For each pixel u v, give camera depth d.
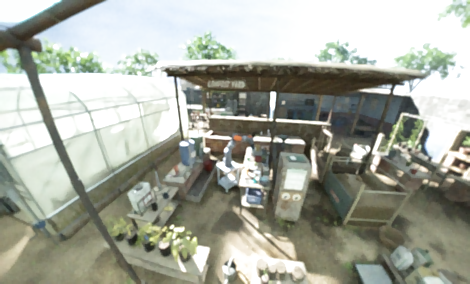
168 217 2.565
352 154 5.397
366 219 2.487
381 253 2.034
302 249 2.196
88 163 2.481
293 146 4.933
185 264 1.625
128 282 1.660
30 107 1.688
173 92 5.351
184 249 1.554
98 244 2.089
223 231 2.498
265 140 5.020
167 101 4.837
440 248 1.968
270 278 1.350
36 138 1.693
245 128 5.904
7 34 0.548
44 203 1.793
